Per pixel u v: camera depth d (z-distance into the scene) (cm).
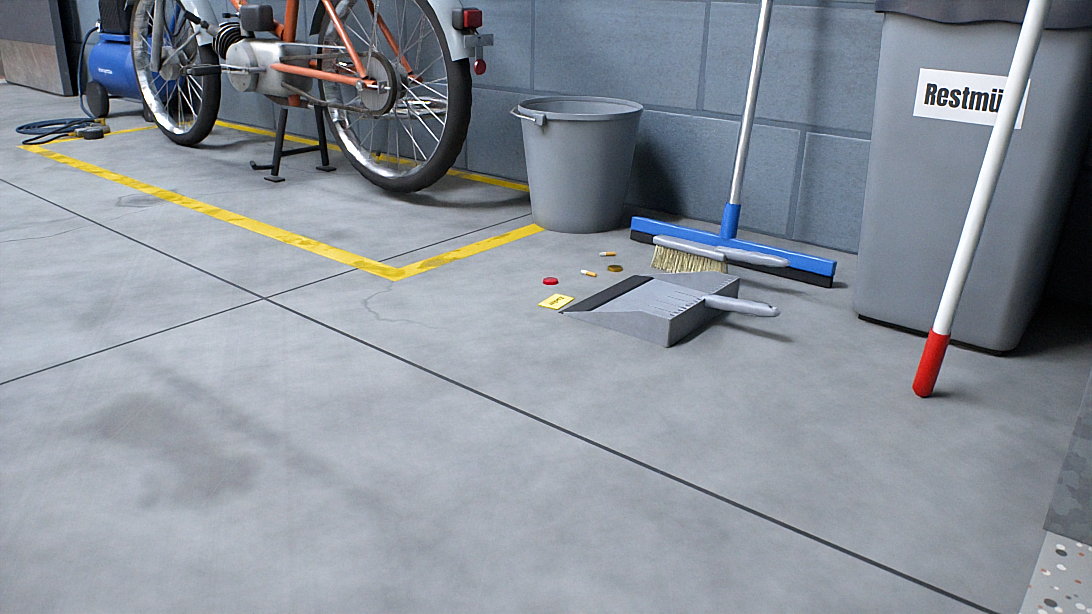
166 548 78.4
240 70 212.2
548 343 124.9
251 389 109.6
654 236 170.7
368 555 78.3
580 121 166.1
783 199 174.8
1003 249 115.5
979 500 87.3
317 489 88.4
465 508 85.7
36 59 395.2
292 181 221.5
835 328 131.5
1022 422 103.3
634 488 89.5
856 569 77.0
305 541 80.1
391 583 74.7
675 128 187.0
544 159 173.1
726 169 181.6
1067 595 73.1
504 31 211.7
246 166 238.0
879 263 128.4
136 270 153.4
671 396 109.4
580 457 95.2
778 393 110.5
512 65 213.3
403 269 155.4
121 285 145.8
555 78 205.2
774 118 170.7
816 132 165.9
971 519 84.2
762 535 81.9
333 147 266.0
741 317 135.4
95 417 101.7
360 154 206.6
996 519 84.1
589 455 95.6
